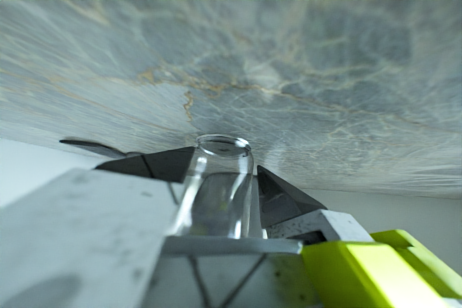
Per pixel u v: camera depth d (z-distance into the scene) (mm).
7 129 164
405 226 314
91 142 179
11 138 215
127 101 76
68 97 79
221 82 55
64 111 98
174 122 94
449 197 279
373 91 50
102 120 105
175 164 55
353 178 207
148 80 58
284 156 140
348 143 94
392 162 120
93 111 92
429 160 107
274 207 75
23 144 239
